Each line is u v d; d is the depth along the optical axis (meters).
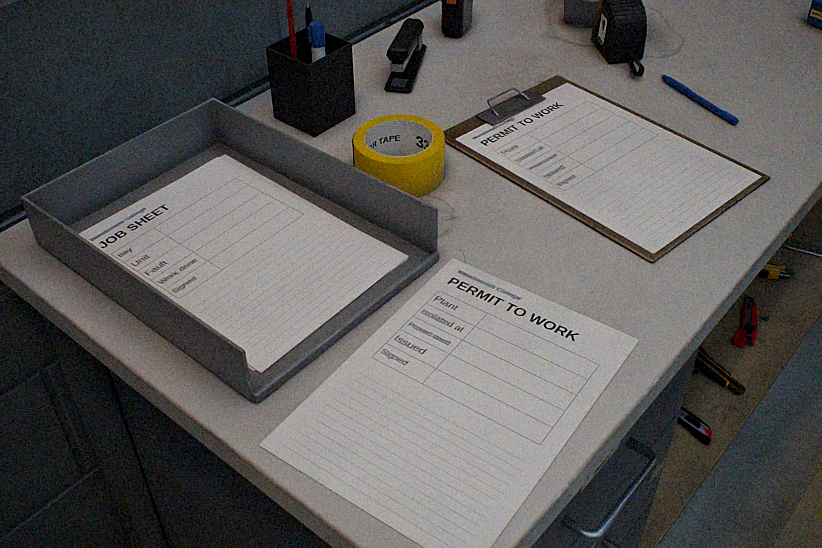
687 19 1.346
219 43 1.117
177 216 0.974
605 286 0.888
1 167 0.953
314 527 0.706
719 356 1.750
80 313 0.866
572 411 0.766
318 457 0.732
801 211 0.989
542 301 0.871
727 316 1.836
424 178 0.991
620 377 0.796
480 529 0.678
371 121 1.035
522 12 1.368
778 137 1.093
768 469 1.802
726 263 0.913
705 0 1.399
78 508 1.285
